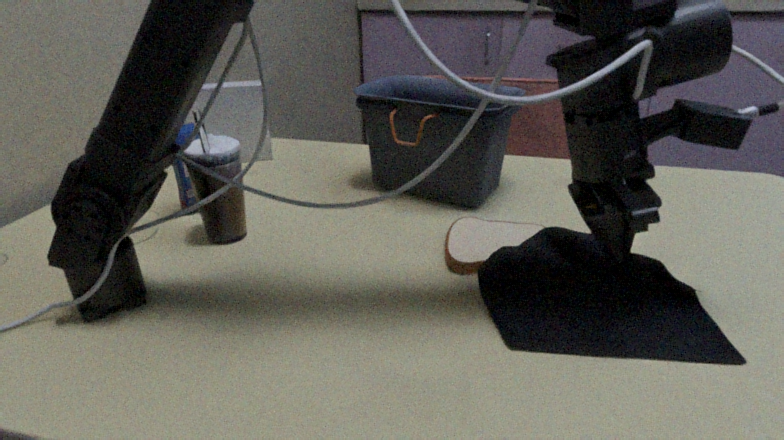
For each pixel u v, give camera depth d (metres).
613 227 0.455
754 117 0.408
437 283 0.524
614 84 0.386
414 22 1.800
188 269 0.555
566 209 0.673
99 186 0.427
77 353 0.439
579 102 0.400
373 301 0.498
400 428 0.364
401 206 0.689
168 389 0.400
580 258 0.532
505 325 0.449
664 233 0.611
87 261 0.443
